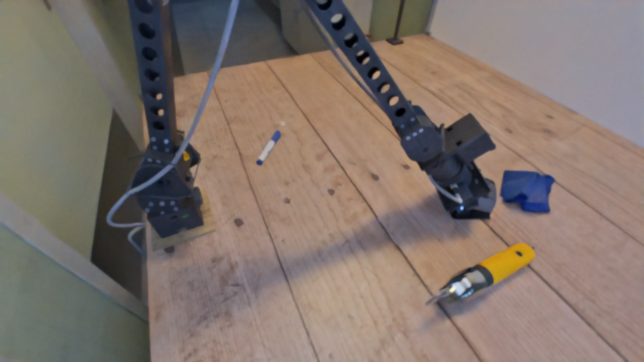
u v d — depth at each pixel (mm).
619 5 732
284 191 652
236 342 435
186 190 473
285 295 487
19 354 473
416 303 479
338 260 533
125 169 1507
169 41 342
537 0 900
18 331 485
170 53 353
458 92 973
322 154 742
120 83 1550
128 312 876
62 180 927
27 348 492
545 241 564
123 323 828
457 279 459
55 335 563
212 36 3423
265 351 427
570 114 886
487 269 471
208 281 502
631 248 554
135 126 1747
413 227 586
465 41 1184
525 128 831
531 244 559
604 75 804
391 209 618
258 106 900
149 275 509
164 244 544
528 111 895
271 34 3479
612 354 425
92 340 669
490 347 433
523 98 950
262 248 549
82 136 1150
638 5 700
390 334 445
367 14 2132
